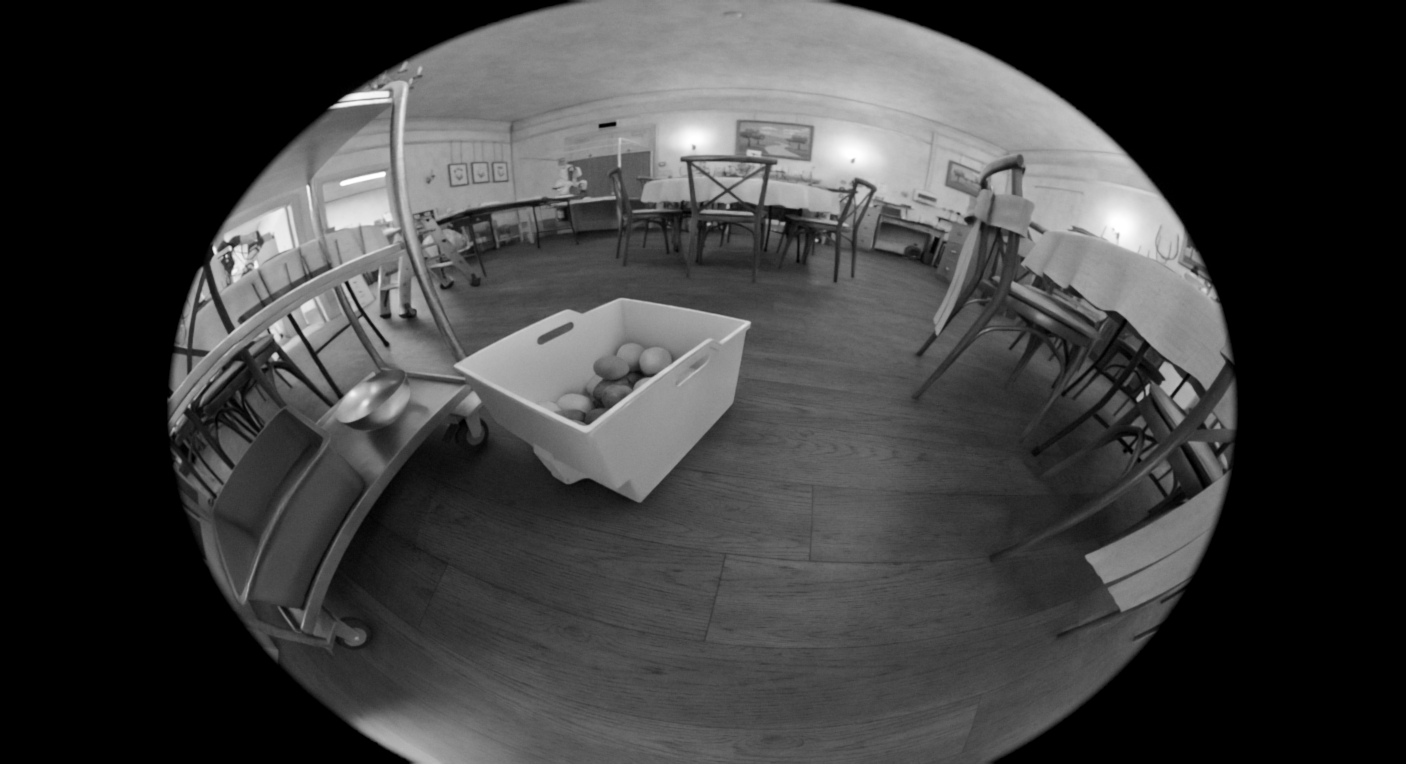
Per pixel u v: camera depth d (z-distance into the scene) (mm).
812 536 496
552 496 547
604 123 2734
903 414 766
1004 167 248
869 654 298
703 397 574
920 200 3072
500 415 474
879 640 318
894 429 718
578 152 3277
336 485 253
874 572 428
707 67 1319
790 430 711
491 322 1214
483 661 254
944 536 469
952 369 988
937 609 345
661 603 395
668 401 453
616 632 347
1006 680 152
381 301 1359
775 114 2429
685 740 179
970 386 902
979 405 814
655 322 700
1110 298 232
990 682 166
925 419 751
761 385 846
